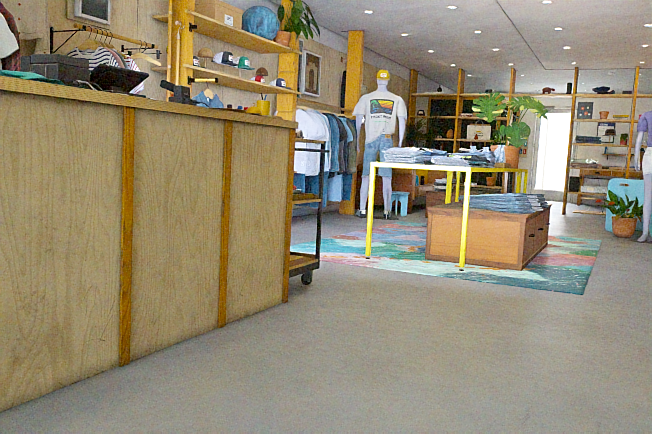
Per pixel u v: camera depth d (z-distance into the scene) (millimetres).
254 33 6077
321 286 3682
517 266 4565
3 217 1714
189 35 4969
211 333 2623
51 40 4297
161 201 2302
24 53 4120
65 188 1897
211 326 2666
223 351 2395
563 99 13797
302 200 3443
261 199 2946
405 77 11181
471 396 2064
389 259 4785
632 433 1837
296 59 6589
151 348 2325
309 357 2377
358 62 8156
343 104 8626
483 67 10726
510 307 3389
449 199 6869
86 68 2271
